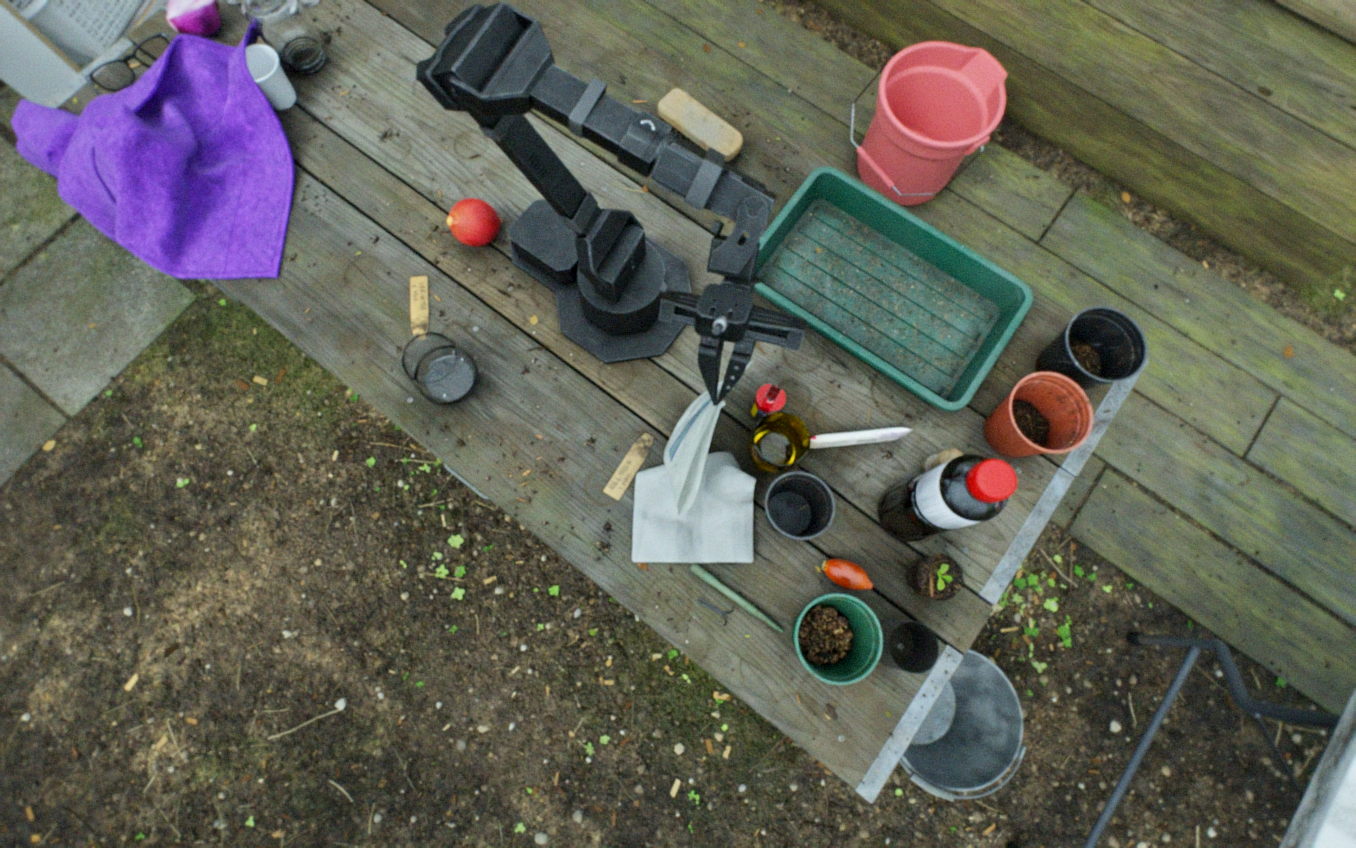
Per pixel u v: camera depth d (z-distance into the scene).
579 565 0.908
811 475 0.855
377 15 1.140
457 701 1.612
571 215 0.803
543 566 1.694
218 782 1.567
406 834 1.540
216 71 1.076
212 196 1.045
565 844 1.533
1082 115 1.881
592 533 0.919
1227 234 1.893
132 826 1.542
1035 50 1.818
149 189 0.971
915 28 1.988
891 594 0.900
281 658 1.637
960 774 1.407
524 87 0.610
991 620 1.662
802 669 0.876
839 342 0.936
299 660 1.636
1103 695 1.623
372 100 1.097
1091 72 1.771
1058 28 1.735
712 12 2.135
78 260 1.907
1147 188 1.933
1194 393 1.816
